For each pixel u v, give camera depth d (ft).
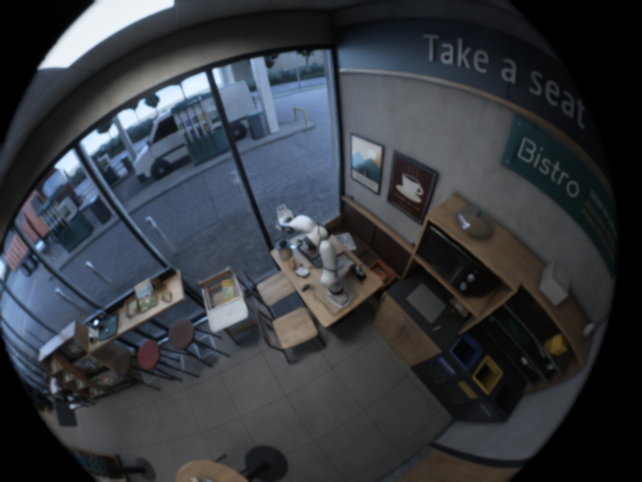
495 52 1.306
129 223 4.306
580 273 1.281
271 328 7.733
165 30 1.949
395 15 2.260
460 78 2.226
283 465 4.125
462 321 3.969
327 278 4.790
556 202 1.615
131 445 3.871
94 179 3.113
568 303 1.459
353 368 6.338
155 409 5.436
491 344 3.269
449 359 3.530
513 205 2.561
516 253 2.491
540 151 1.593
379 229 6.987
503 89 1.646
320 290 6.008
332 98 5.459
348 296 5.540
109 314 5.003
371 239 7.624
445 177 3.850
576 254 1.369
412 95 3.403
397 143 4.608
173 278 5.780
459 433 3.100
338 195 8.750
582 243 1.199
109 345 5.505
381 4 2.239
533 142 1.649
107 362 4.837
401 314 4.844
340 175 7.522
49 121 1.491
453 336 3.801
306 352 7.010
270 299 7.107
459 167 3.391
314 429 5.030
